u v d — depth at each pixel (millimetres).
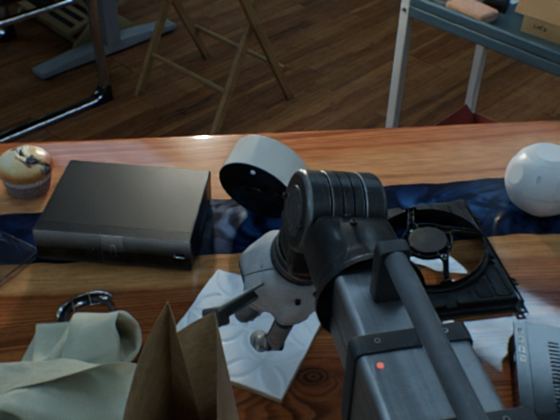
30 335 925
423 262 1038
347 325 552
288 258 700
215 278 994
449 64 3028
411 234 1025
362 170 1192
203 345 673
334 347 922
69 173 1085
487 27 1749
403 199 1140
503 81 2937
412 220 1057
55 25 3019
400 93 2027
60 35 3123
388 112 2068
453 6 1819
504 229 1094
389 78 2936
